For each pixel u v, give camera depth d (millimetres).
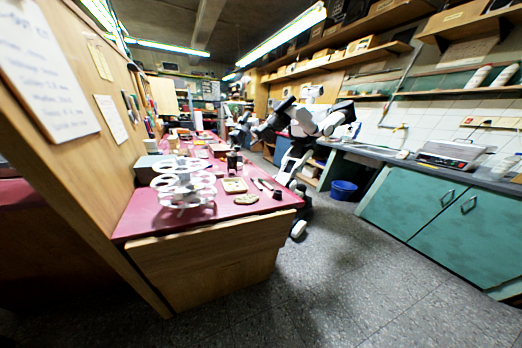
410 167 1194
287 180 1204
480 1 1003
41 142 259
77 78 393
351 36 1835
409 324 830
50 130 273
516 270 872
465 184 980
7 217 532
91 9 1417
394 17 1448
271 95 3826
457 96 1316
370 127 1963
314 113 947
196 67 5145
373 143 1966
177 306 771
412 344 757
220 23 2884
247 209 539
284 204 582
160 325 771
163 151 1167
